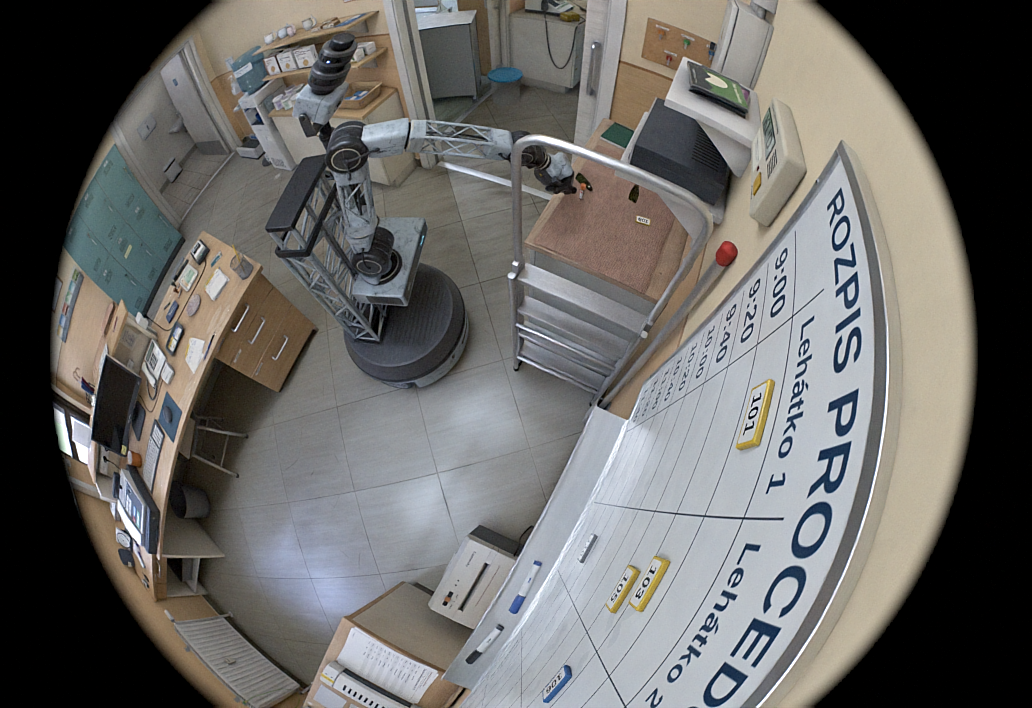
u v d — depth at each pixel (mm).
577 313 1484
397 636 966
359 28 1268
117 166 980
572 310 1482
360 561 1658
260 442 1859
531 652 470
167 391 1196
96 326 1580
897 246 118
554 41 2231
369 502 1766
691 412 431
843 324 164
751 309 354
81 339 1310
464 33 2008
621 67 1191
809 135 282
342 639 853
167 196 2821
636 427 716
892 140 94
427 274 1825
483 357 2004
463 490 1790
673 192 617
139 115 1424
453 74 2416
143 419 1132
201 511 1582
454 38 2050
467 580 1205
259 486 1772
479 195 2356
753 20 401
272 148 2293
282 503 1746
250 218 2432
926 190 65
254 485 1772
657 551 313
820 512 123
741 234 547
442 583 1213
